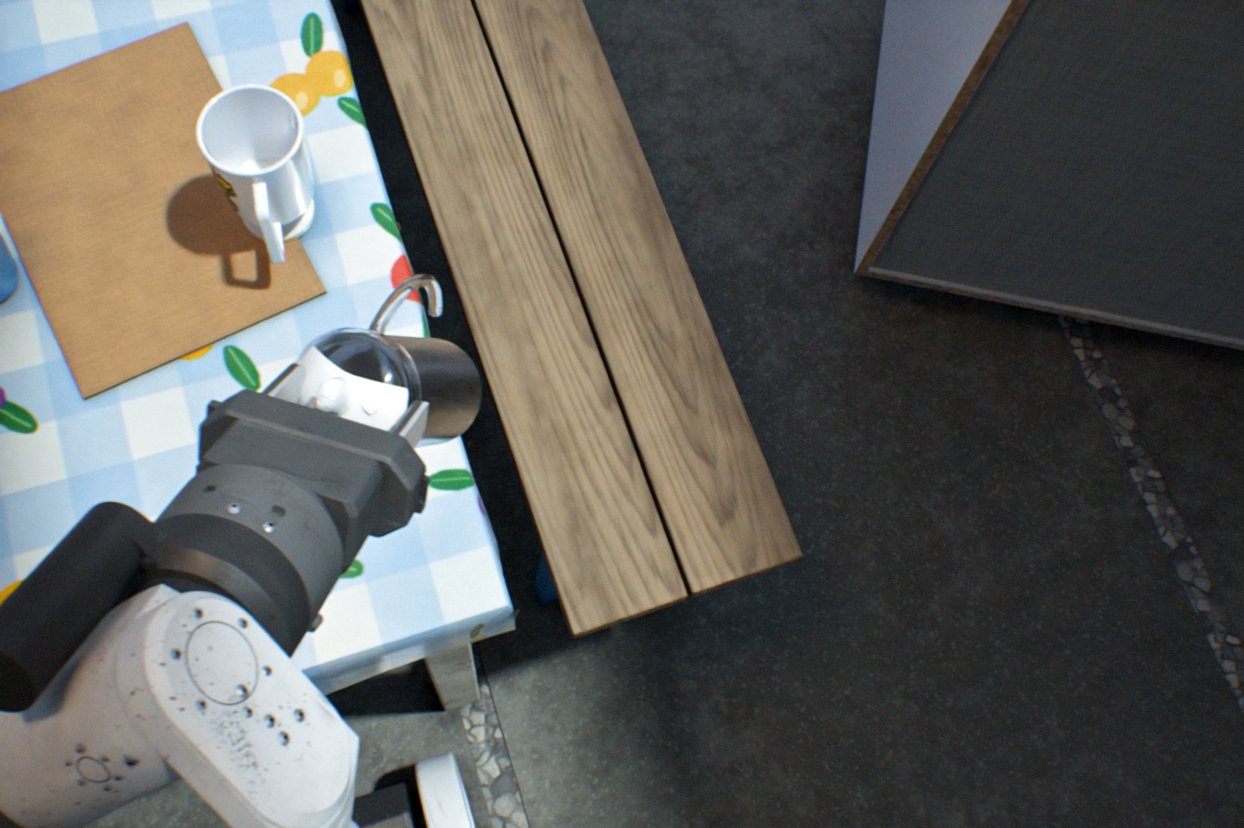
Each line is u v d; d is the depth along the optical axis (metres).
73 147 1.075
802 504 1.813
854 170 2.007
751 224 1.957
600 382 1.375
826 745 1.702
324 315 1.049
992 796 1.700
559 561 1.305
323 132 1.106
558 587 1.297
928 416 1.877
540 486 1.330
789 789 1.679
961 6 1.456
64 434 0.996
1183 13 1.233
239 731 0.487
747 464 1.358
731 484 1.349
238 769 0.481
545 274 1.412
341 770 0.520
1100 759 1.729
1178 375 1.937
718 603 1.754
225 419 0.657
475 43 1.505
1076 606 1.799
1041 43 1.307
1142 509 1.858
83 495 0.981
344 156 1.100
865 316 1.922
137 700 0.473
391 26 1.502
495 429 1.809
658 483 1.342
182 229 1.059
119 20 1.125
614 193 1.453
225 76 1.116
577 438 1.351
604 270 1.420
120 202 1.062
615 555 1.312
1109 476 1.871
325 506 0.623
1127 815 1.707
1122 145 1.444
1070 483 1.861
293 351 1.036
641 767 1.671
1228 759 1.745
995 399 1.896
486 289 1.399
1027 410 1.894
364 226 1.080
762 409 1.856
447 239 1.415
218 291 1.044
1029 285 1.777
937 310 1.937
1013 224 1.637
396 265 1.070
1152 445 1.894
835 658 1.743
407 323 1.054
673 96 2.022
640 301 1.411
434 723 1.666
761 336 1.895
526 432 1.348
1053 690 1.756
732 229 1.952
